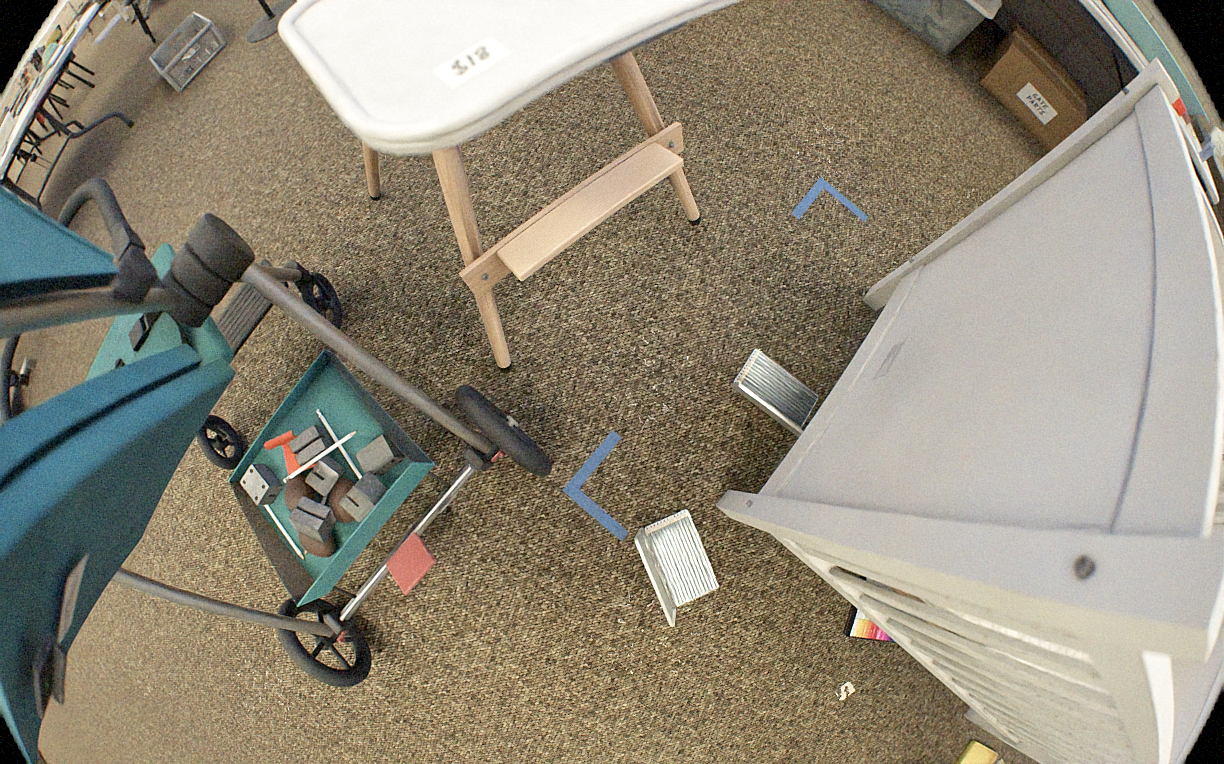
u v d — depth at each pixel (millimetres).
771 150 1051
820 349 978
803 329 984
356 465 764
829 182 1041
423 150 263
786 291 996
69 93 1309
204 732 819
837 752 846
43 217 130
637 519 927
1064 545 165
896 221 1029
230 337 729
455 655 883
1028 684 335
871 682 871
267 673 861
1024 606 182
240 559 901
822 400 962
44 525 111
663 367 970
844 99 1086
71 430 157
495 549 916
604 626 896
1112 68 710
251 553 904
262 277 417
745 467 942
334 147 1055
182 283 337
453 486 794
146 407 243
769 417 957
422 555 757
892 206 1035
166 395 277
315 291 994
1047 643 457
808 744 851
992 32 1149
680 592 896
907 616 544
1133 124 211
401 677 873
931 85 1115
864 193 1039
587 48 257
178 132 1096
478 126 262
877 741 847
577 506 930
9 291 91
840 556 446
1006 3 961
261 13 1187
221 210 1035
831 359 975
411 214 1021
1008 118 1114
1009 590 187
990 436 311
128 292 235
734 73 1090
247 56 1141
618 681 879
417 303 988
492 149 1046
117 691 809
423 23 275
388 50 271
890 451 467
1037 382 284
